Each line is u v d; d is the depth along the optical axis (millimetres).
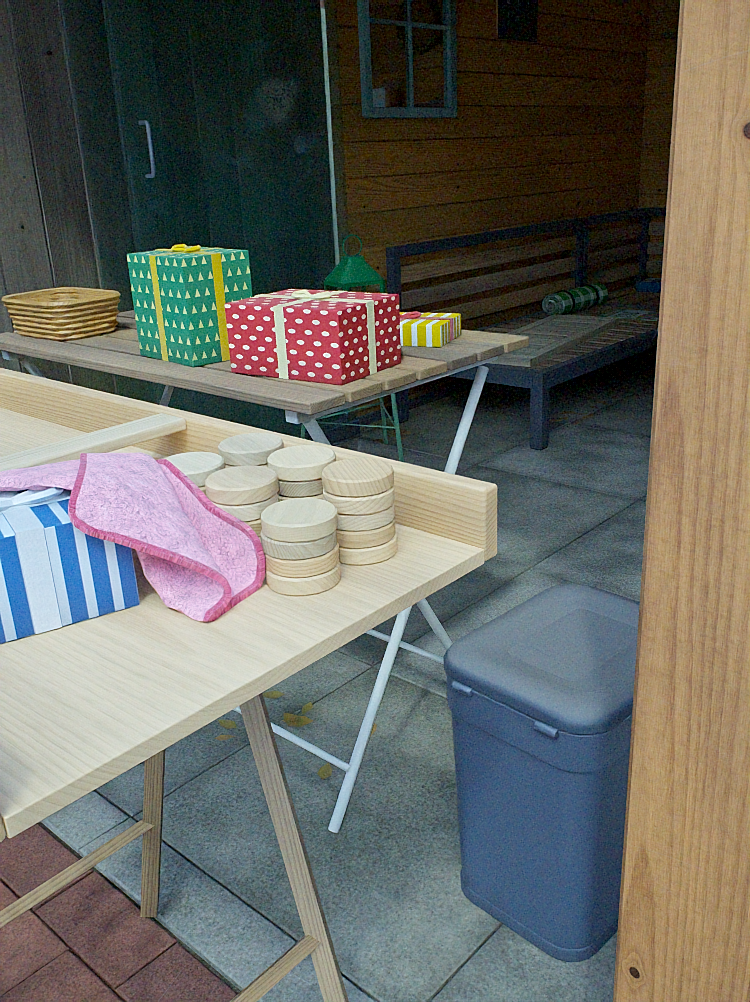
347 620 575
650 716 746
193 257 1323
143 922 1298
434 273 3629
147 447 937
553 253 4406
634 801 784
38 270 2549
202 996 1178
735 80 561
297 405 1153
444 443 3361
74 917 1312
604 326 3765
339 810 1436
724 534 655
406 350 1417
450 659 1179
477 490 658
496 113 3851
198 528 645
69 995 1187
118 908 1324
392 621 2098
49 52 2445
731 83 563
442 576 635
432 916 1283
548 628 1243
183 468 671
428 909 1295
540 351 3329
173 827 1479
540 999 1151
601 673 1126
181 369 1360
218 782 1582
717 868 746
